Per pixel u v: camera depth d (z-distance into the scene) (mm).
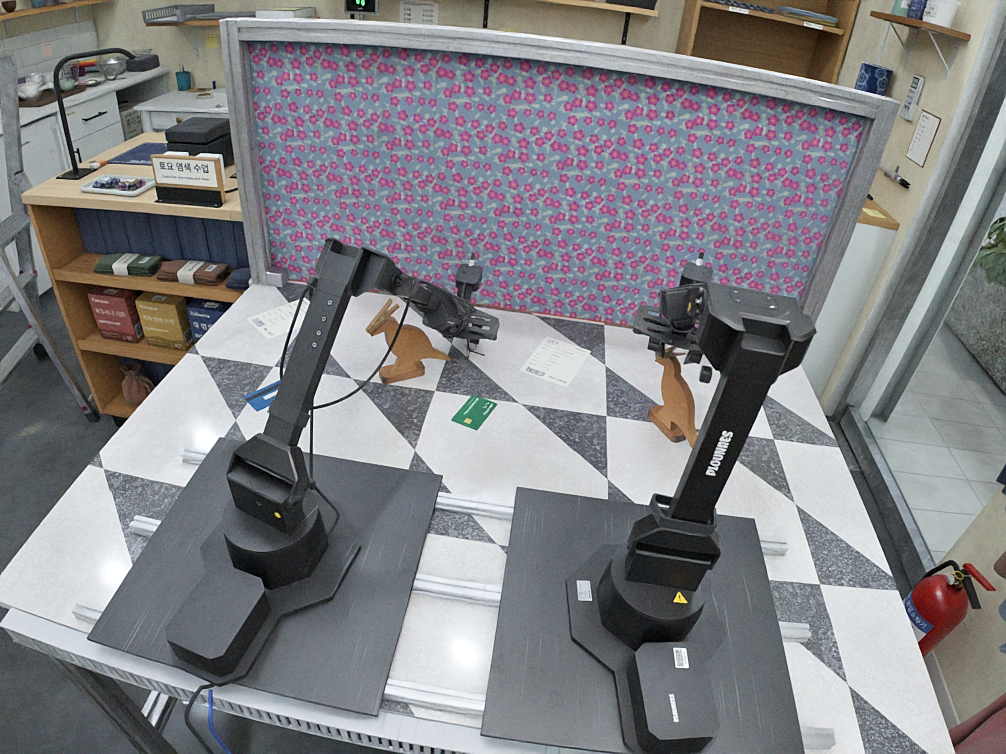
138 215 1615
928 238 1875
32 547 744
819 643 750
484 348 1252
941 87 1732
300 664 651
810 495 981
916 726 649
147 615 670
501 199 1234
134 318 1740
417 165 1211
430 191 1242
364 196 1265
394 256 1343
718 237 1222
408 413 1066
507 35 1007
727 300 511
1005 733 689
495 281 1351
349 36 1035
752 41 2784
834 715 665
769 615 756
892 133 2048
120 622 656
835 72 2519
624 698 645
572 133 1136
